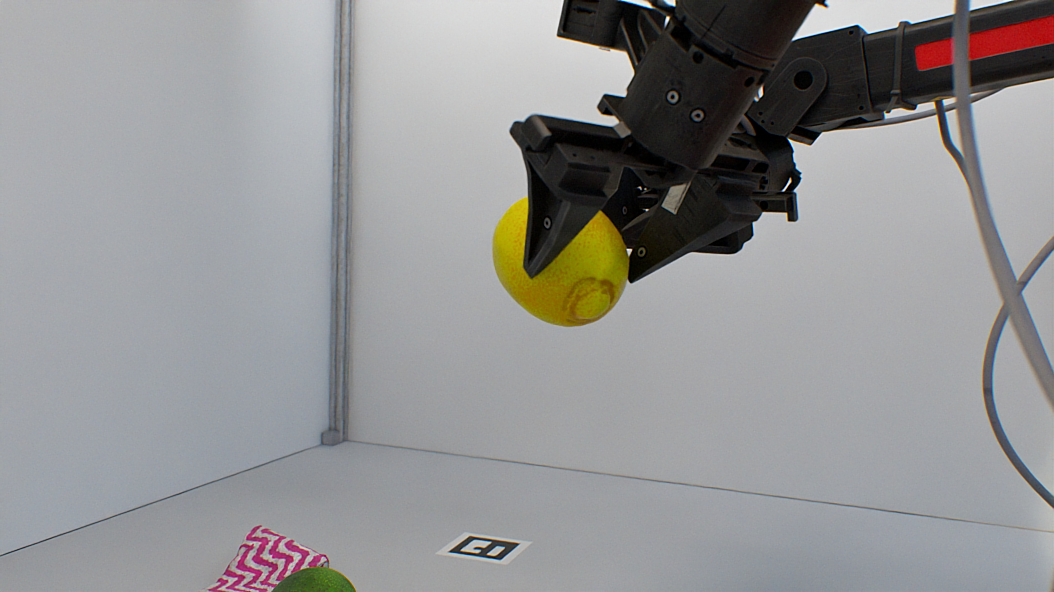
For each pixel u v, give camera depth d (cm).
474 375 138.8
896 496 119.0
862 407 119.8
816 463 122.2
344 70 141.2
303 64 135.3
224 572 89.8
